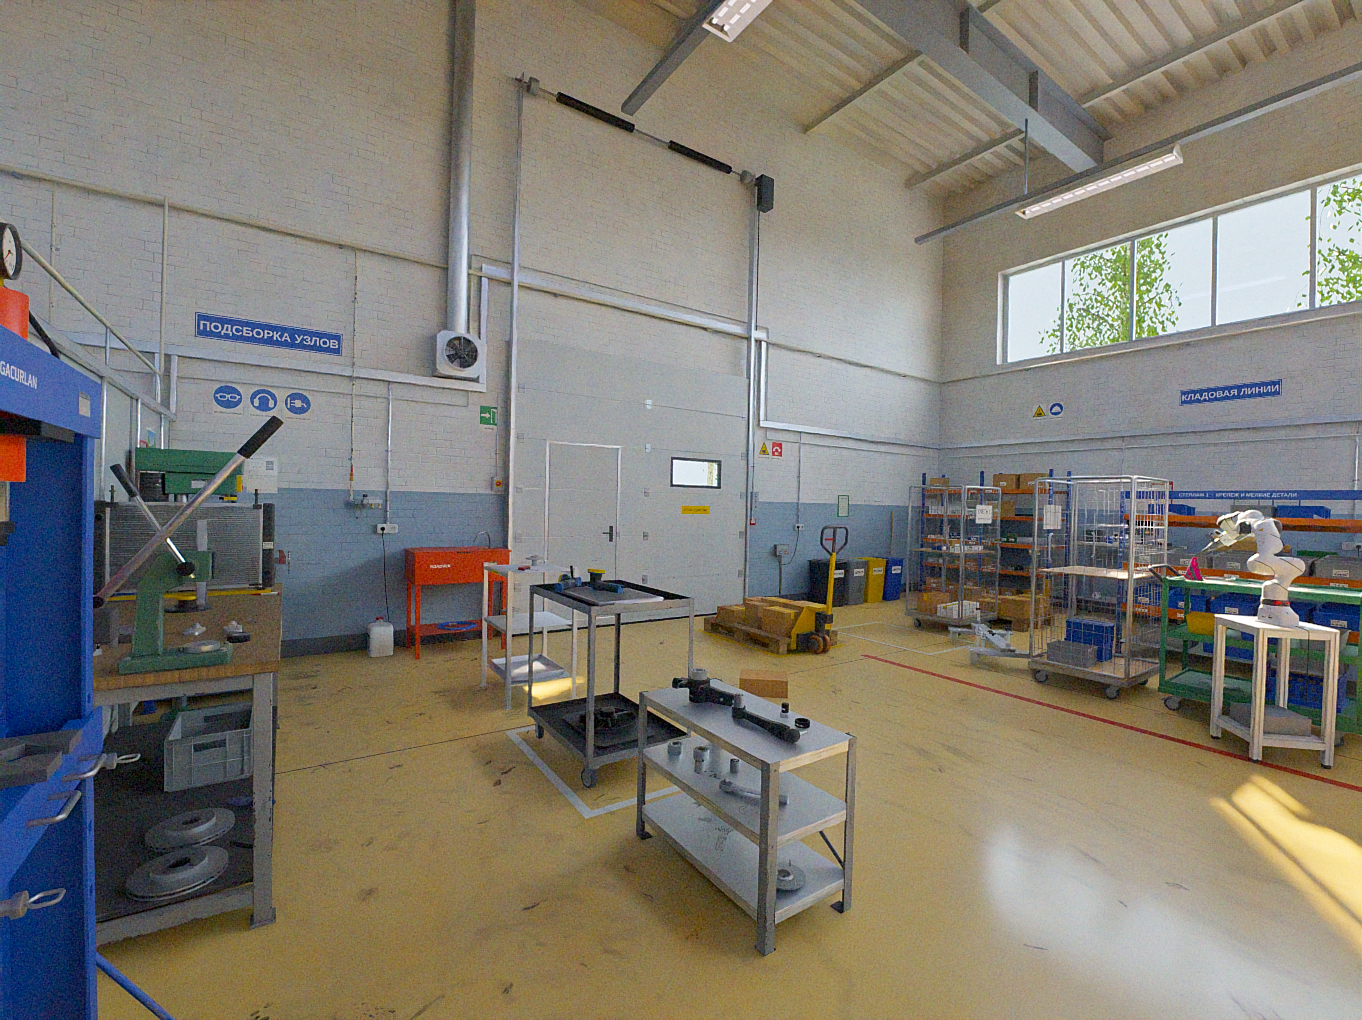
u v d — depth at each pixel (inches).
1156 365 302.23
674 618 278.08
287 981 64.58
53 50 160.13
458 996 63.54
